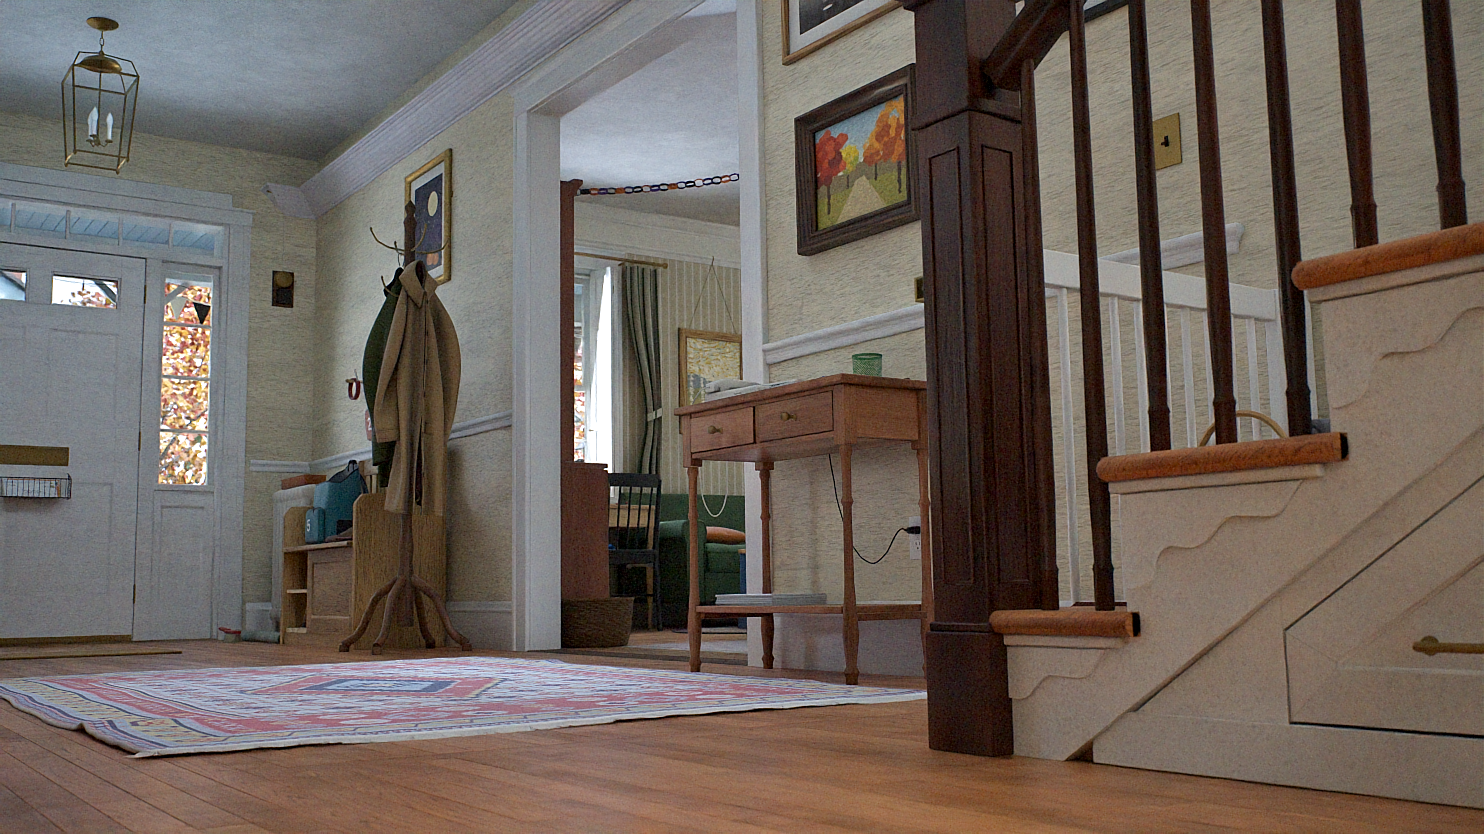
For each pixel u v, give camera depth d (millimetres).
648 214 9208
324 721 2491
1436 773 1448
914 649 3605
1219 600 1668
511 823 1432
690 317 9395
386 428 5570
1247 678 1644
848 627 3334
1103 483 1847
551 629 5510
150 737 2247
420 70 6641
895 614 3423
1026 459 2014
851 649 3328
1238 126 2902
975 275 2000
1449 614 1459
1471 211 2488
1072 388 3237
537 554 5510
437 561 6058
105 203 7297
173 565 7371
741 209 4373
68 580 7028
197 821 1473
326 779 1792
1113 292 2411
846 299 3945
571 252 6210
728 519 9144
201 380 7575
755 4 4365
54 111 7111
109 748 2197
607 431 8746
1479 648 1384
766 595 3693
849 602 3344
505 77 5871
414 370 5641
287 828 1422
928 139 2097
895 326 3747
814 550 4002
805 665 3977
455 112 6291
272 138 7595
